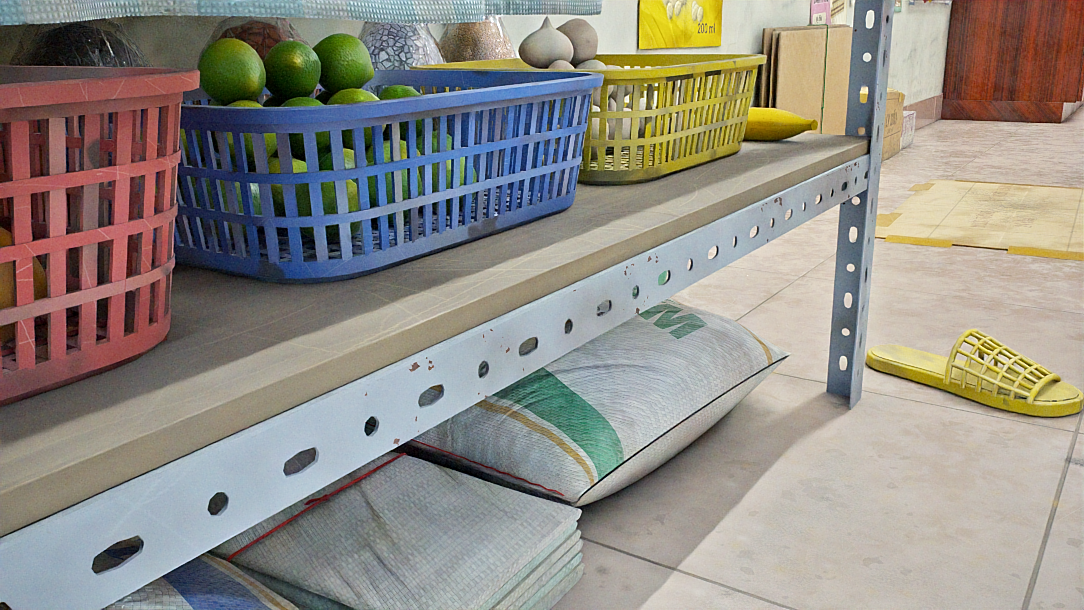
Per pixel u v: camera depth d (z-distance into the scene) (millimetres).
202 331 398
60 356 332
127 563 297
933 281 1512
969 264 1608
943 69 3714
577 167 630
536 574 671
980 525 792
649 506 836
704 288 1505
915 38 3270
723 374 928
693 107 757
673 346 895
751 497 848
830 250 1727
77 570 283
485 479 799
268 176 438
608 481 775
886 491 852
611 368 837
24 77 442
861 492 852
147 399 326
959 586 709
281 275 463
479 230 546
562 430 771
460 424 809
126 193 336
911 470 890
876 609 684
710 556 757
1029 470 885
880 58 921
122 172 332
